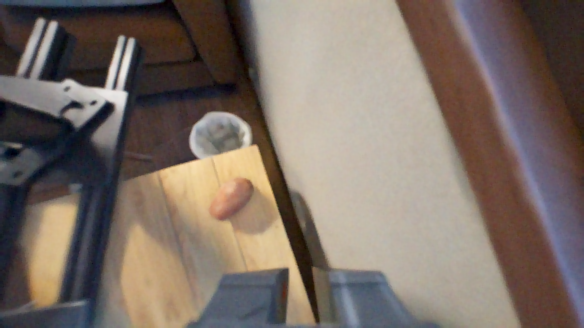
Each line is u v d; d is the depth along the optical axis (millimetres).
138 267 243
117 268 235
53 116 197
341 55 134
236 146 825
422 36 57
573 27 58
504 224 51
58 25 236
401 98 96
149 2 383
